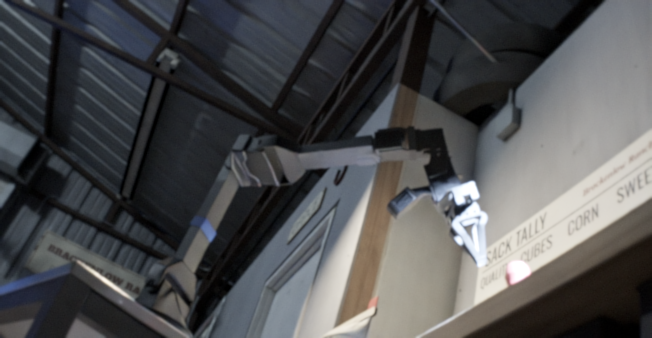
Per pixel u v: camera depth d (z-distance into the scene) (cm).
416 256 205.9
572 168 171.2
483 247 92.2
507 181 207.3
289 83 433.9
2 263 587.3
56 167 667.7
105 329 60.6
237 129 508.4
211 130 526.0
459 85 245.8
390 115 237.2
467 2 336.5
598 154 161.4
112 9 490.1
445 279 205.5
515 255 176.1
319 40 400.2
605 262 48.5
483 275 188.7
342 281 193.3
